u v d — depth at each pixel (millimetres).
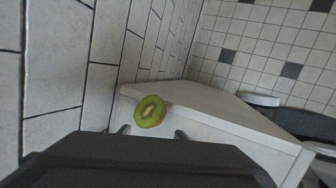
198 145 70
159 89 324
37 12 133
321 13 773
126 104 264
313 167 526
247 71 925
